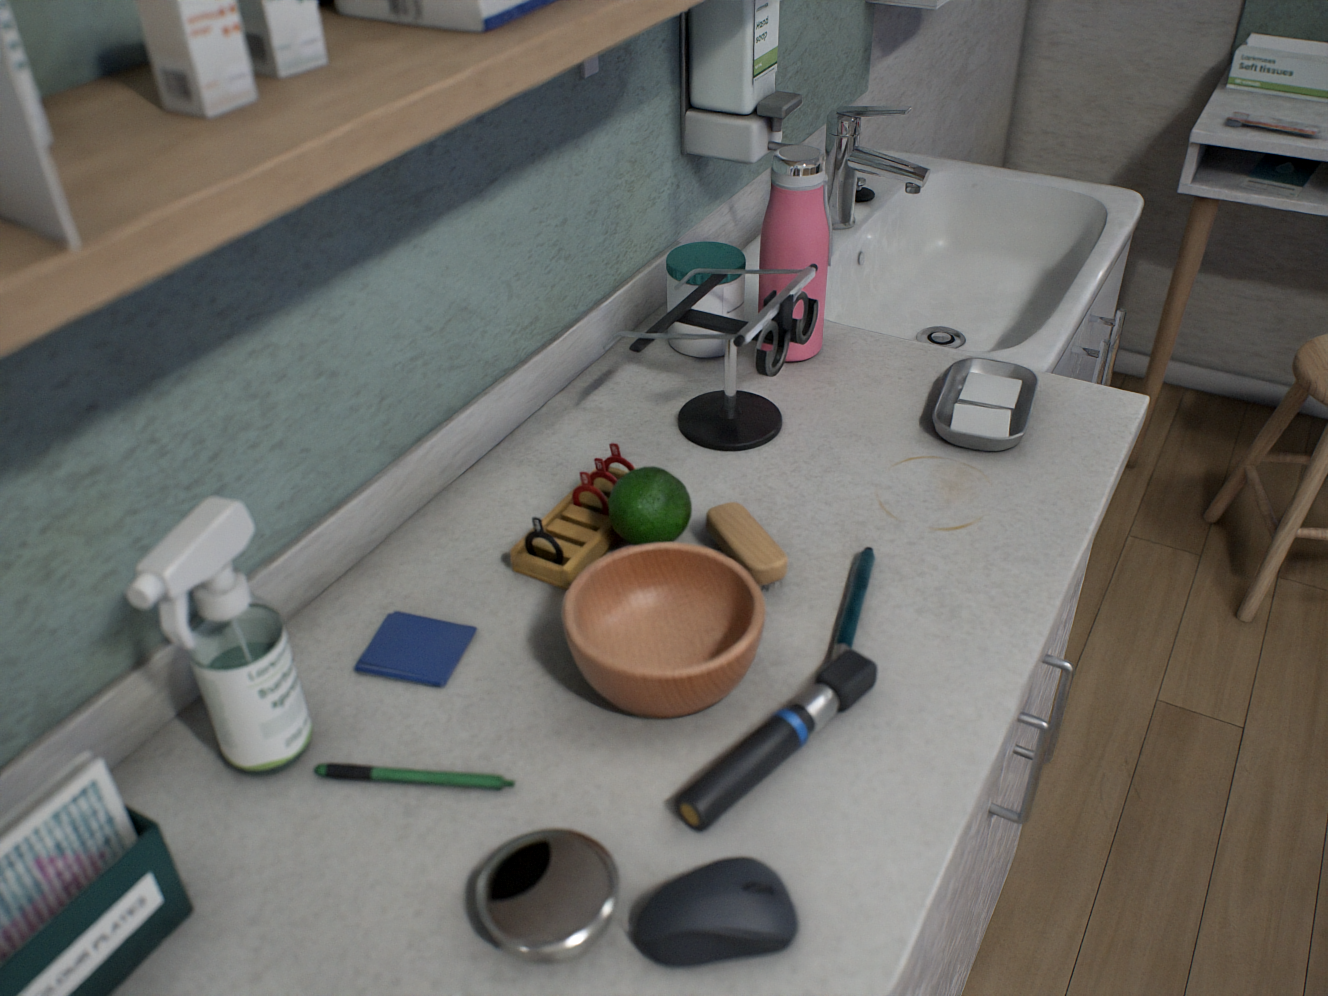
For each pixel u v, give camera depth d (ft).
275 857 2.560
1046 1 8.421
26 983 2.107
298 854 2.565
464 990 2.300
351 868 2.533
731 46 4.118
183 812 2.663
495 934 2.316
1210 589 7.445
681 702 2.748
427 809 2.655
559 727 2.844
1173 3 8.038
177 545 2.346
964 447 3.762
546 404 4.027
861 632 3.086
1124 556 7.724
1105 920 5.579
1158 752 6.392
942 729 2.811
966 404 3.930
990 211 5.843
